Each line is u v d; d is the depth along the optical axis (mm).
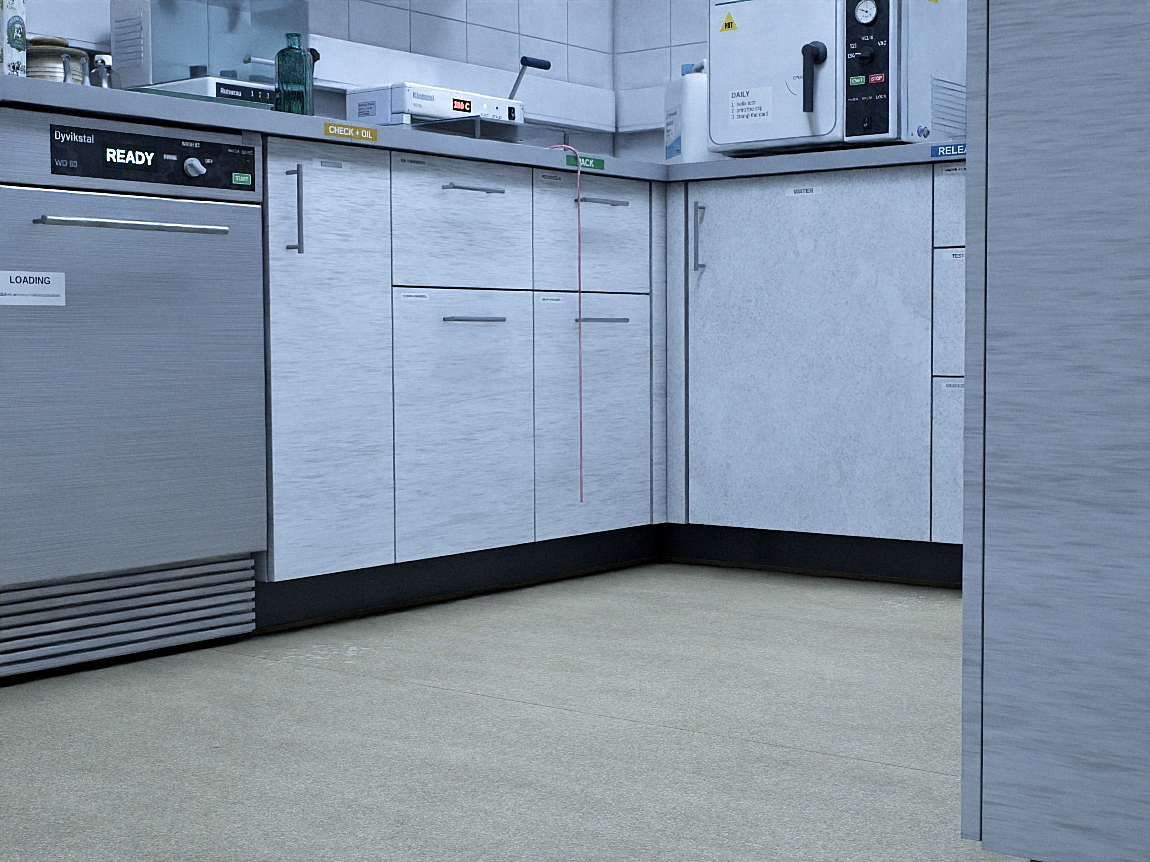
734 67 3619
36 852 1699
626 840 1729
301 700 2411
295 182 2903
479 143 3245
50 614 2571
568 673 2596
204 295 2750
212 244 2760
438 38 4031
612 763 2043
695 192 3723
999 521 1341
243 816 1824
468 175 3253
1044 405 1313
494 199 3315
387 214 3082
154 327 2673
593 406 3589
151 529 2681
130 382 2640
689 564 3844
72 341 2554
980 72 1334
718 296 3699
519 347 3390
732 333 3681
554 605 3261
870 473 3486
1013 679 1340
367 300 3048
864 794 1898
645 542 3875
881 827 1770
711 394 3723
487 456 3323
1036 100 1305
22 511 2495
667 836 1742
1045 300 1309
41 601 2557
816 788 1925
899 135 3420
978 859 1659
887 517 3466
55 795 1913
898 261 3422
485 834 1753
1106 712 1294
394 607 3222
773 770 2006
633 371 3699
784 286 3593
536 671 2613
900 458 3441
